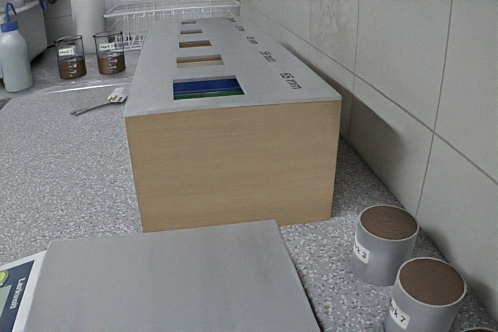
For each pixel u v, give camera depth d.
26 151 0.587
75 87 0.870
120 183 0.500
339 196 0.468
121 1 1.344
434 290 0.264
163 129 0.350
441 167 0.373
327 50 0.644
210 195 0.389
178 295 0.255
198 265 0.280
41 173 0.525
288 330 0.229
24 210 0.446
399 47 0.424
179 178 0.375
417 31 0.383
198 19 0.785
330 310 0.319
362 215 0.348
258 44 0.558
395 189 0.472
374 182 0.494
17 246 0.388
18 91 0.876
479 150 0.313
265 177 0.390
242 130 0.363
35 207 0.452
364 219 0.342
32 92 0.859
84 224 0.425
